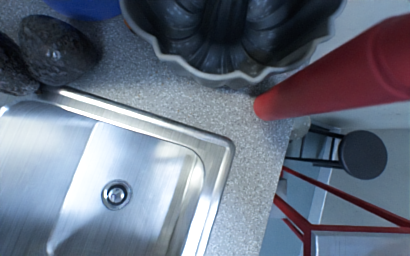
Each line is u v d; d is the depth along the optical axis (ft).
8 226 0.826
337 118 3.002
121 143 1.213
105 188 1.174
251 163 0.716
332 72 0.294
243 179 0.708
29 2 0.700
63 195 1.126
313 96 0.357
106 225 1.158
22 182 0.826
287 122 0.745
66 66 0.550
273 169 0.722
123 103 0.695
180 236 0.806
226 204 0.693
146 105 0.702
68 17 0.708
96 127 1.208
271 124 0.738
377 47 0.224
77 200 1.157
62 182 1.081
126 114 0.683
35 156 0.849
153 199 1.197
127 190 1.188
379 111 2.191
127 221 1.171
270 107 0.568
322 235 0.943
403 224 1.207
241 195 0.701
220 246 0.677
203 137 0.698
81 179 1.171
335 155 3.530
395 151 2.507
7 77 0.535
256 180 0.712
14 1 0.696
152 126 0.689
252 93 0.744
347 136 2.361
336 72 0.286
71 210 1.149
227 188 0.699
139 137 1.226
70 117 0.964
